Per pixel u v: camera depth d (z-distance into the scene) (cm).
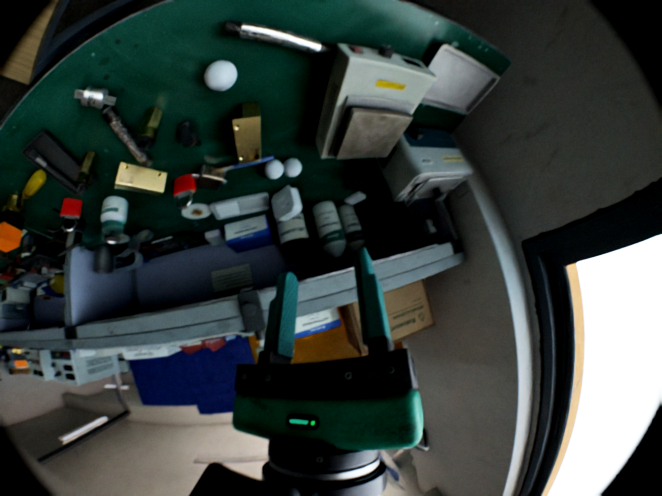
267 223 67.8
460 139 51.0
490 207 44.9
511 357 36.7
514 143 34.6
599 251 18.9
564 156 22.1
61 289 46.1
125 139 18.9
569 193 23.5
